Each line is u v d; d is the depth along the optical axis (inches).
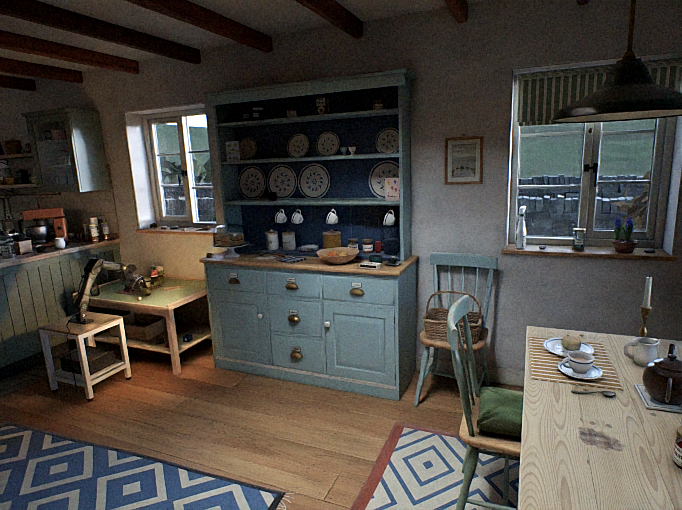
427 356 107.70
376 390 114.39
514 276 112.46
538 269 109.82
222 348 132.50
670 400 52.42
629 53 43.16
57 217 152.96
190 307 158.97
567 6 95.97
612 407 53.80
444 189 114.75
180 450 96.20
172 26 110.97
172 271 158.74
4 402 119.04
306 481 85.36
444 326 104.03
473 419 73.00
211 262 126.09
